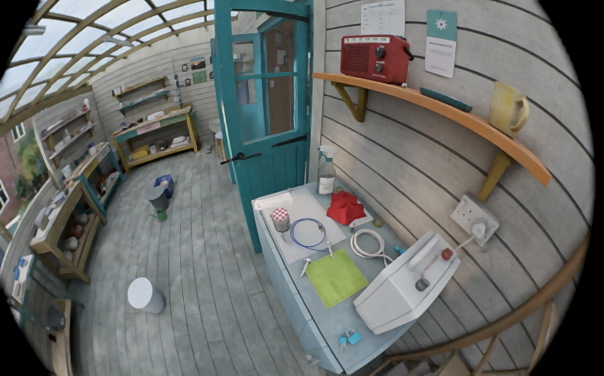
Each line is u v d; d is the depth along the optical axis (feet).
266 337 3.175
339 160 3.077
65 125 3.759
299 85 3.175
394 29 1.251
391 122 1.843
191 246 5.234
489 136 0.523
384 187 2.231
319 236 2.213
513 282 0.502
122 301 3.075
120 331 2.260
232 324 3.383
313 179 4.156
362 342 1.131
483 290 0.848
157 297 3.232
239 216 6.422
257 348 2.928
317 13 2.149
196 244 5.319
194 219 6.223
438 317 1.398
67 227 3.560
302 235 2.234
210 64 9.627
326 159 2.514
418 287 0.813
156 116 8.717
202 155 10.462
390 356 2.209
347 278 1.719
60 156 3.534
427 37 0.976
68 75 2.549
